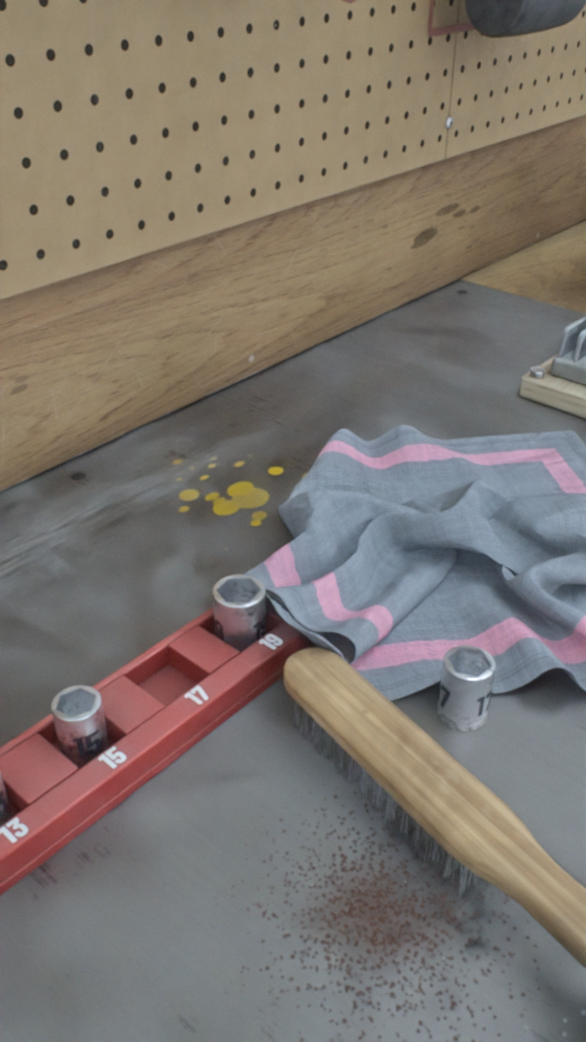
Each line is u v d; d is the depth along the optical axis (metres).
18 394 0.585
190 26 0.549
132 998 0.329
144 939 0.347
